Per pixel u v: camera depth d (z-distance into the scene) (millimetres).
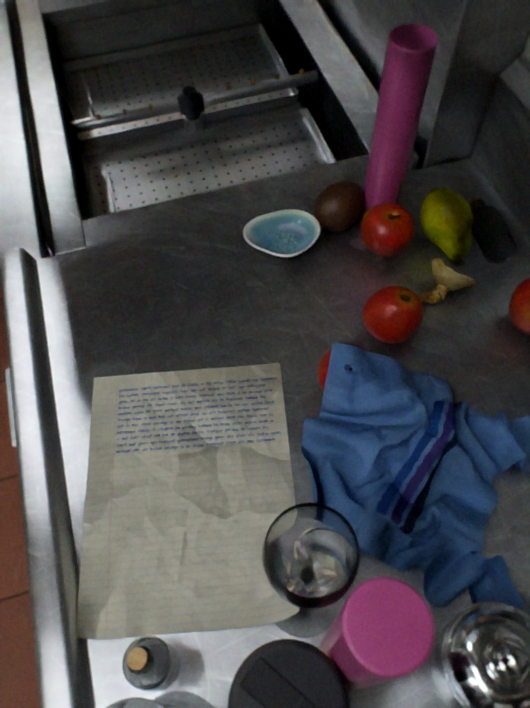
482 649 451
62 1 1127
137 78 1185
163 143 1065
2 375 1717
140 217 829
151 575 575
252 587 567
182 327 726
